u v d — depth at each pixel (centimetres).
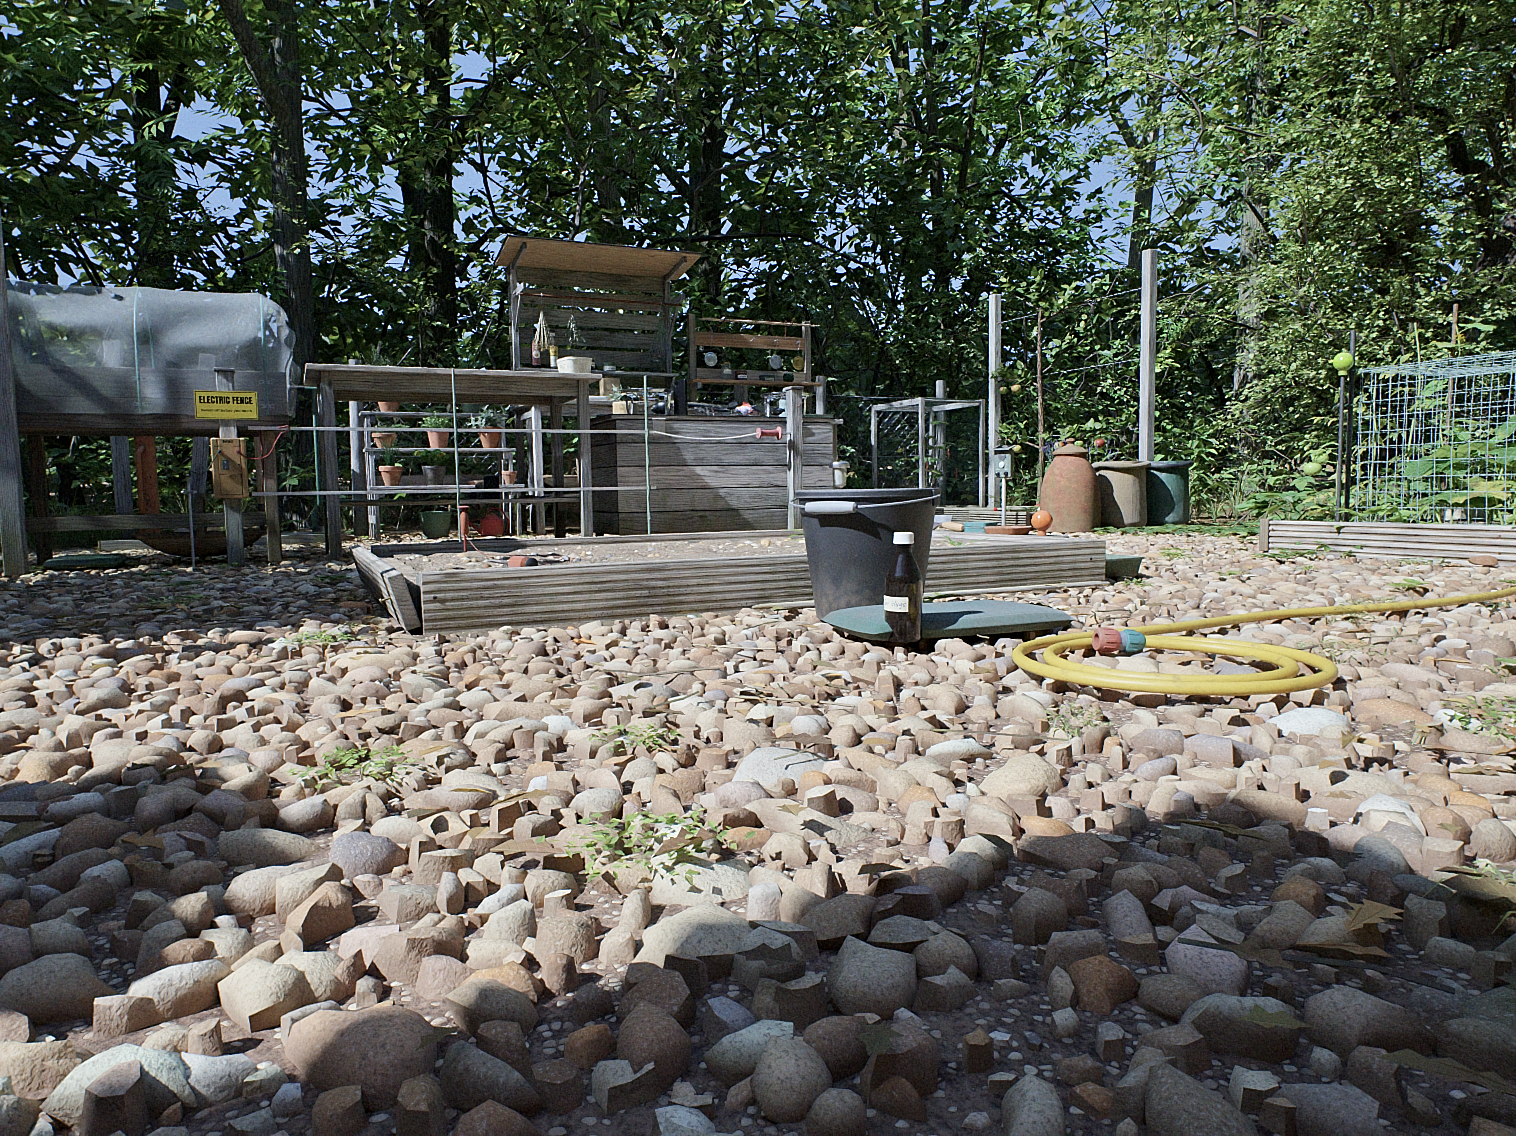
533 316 628.4
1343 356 331.2
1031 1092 39.7
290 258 680.9
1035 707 109.9
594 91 862.9
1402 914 58.3
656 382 666.4
